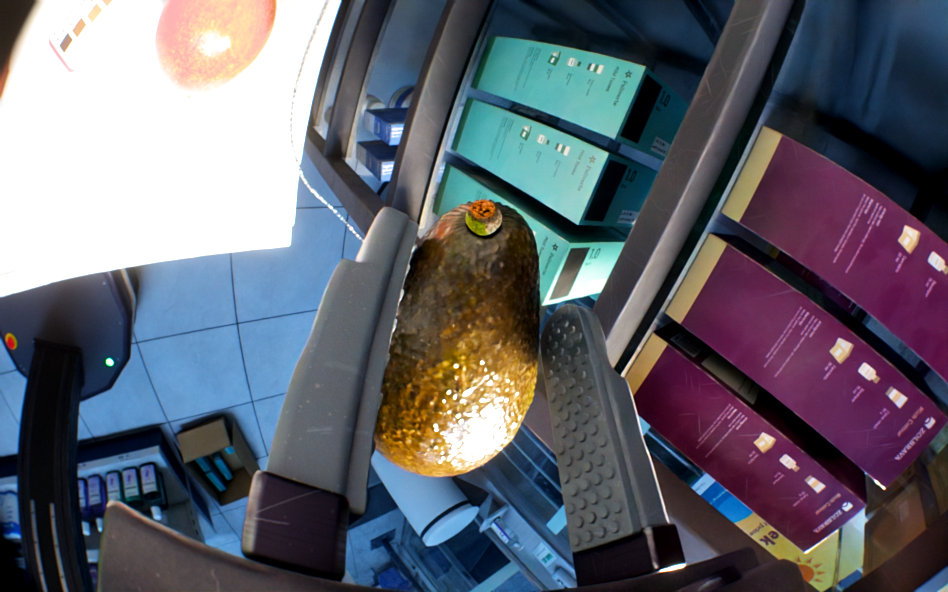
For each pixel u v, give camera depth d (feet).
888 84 0.996
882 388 0.418
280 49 0.504
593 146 0.702
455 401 0.303
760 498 0.568
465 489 5.521
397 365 0.293
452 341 0.290
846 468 0.507
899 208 0.373
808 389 0.504
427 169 1.009
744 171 0.527
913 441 0.376
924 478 0.542
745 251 0.584
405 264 0.246
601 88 0.663
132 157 0.355
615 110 0.654
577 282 0.903
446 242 0.286
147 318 2.137
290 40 0.507
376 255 0.231
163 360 2.442
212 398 3.172
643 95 0.644
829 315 0.471
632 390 0.727
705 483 3.534
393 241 0.249
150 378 2.340
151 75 0.302
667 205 0.493
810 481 0.503
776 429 0.545
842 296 1.497
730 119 0.445
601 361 0.334
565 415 0.321
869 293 0.423
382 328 0.199
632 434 0.290
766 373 0.550
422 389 0.294
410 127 0.888
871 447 0.429
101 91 0.211
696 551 0.522
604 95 0.662
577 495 0.271
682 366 0.650
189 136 0.452
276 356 3.738
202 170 0.517
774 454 0.548
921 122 1.031
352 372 0.164
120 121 0.290
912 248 0.367
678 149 0.467
